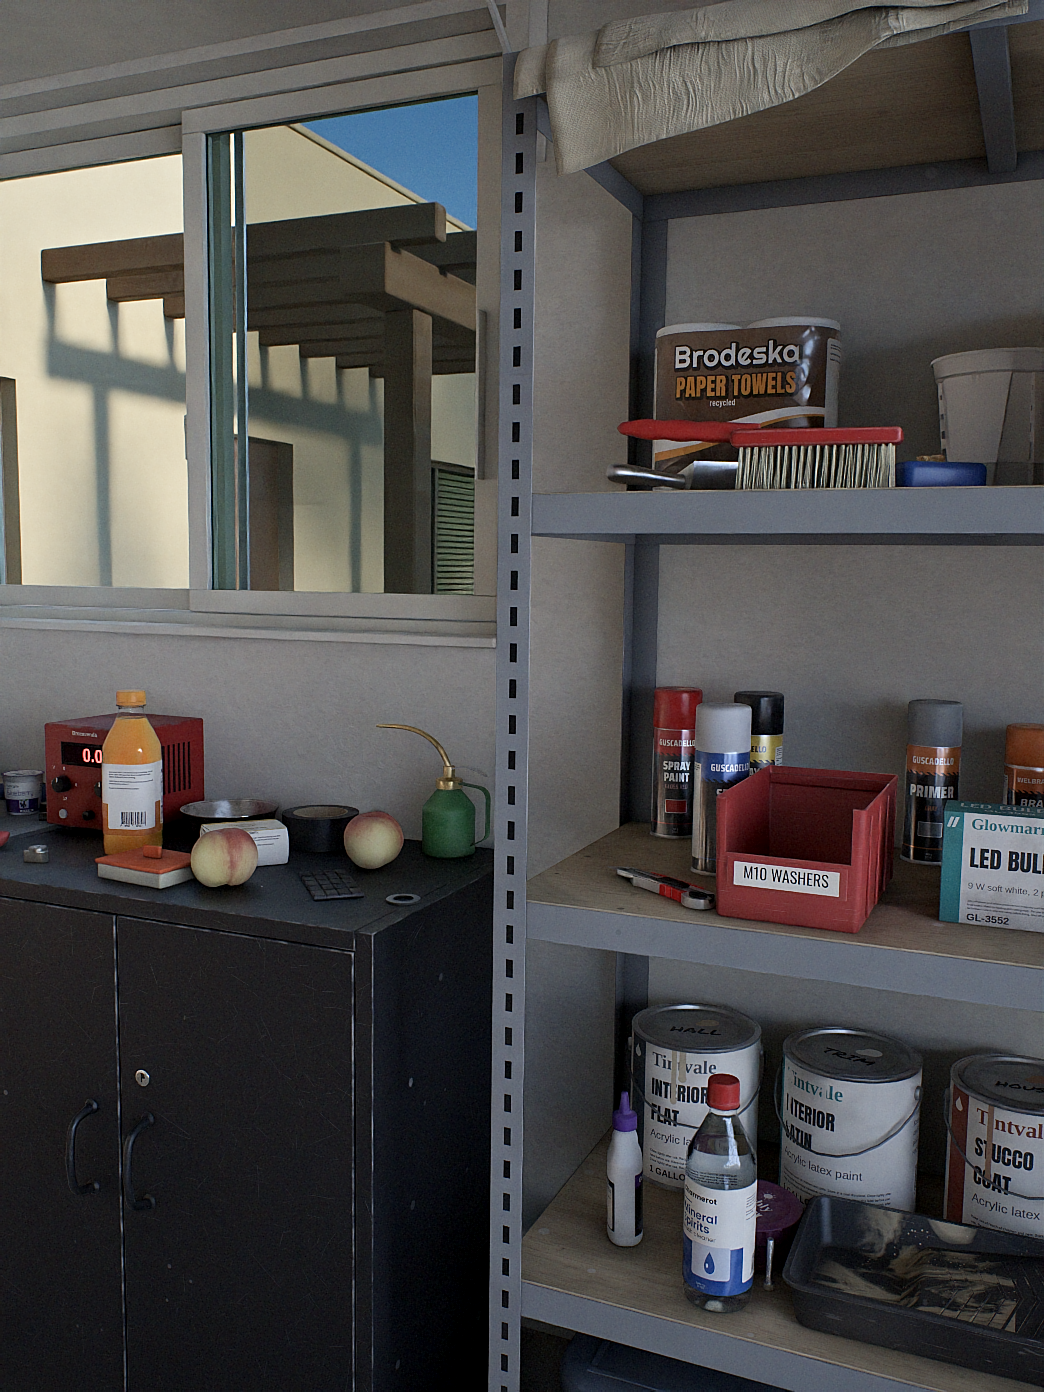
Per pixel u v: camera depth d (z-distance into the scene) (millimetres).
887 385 1532
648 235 1629
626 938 1252
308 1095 1435
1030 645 1493
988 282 1474
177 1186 1530
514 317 1234
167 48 1894
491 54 1769
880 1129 1436
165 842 1821
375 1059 1400
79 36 1855
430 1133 1542
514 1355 1350
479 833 1823
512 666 1272
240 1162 1486
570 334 1692
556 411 1711
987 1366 1189
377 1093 1409
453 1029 1588
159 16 1784
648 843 1574
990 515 1076
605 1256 1389
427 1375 1573
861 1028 1621
